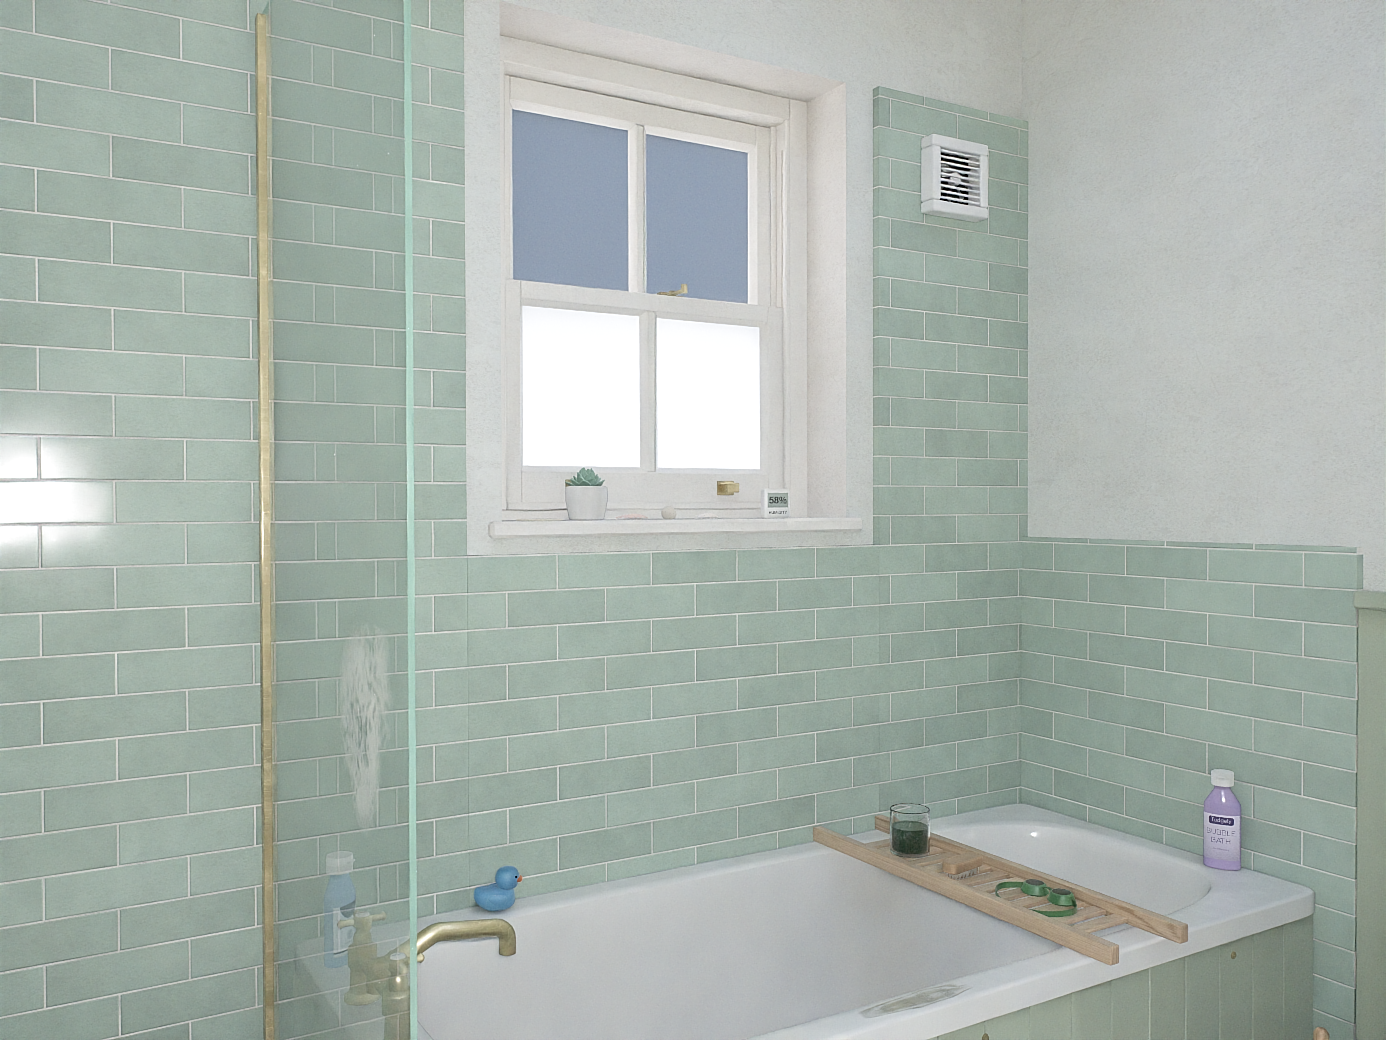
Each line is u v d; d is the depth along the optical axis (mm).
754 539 2375
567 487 2220
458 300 2019
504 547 2092
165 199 1776
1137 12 2473
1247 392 2262
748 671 2345
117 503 1746
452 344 2015
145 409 1765
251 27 1837
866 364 2522
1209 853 2247
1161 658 2412
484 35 2061
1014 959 2524
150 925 1777
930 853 2313
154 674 1776
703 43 2298
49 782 1704
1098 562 2550
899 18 2559
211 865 1821
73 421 1715
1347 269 2090
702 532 2283
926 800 2599
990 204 2679
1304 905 2088
